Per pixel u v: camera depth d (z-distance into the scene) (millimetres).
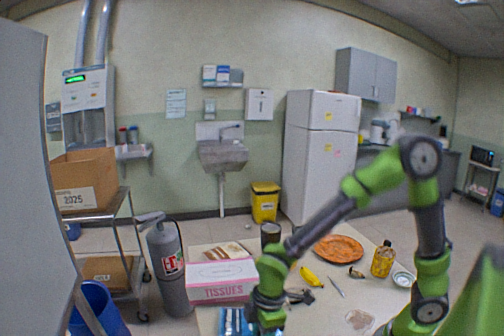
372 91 2639
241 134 2524
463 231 2616
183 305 1322
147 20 1688
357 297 705
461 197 3675
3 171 206
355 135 2345
